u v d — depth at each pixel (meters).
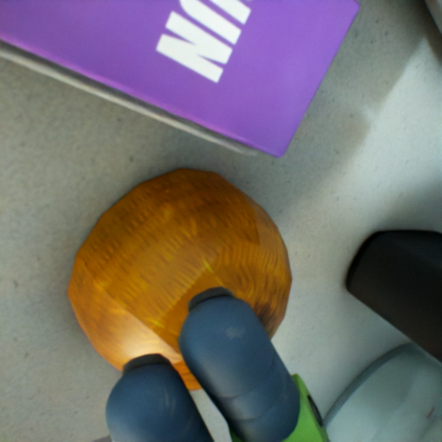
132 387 0.067
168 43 0.058
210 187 0.103
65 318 0.110
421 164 0.178
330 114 0.131
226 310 0.069
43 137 0.086
